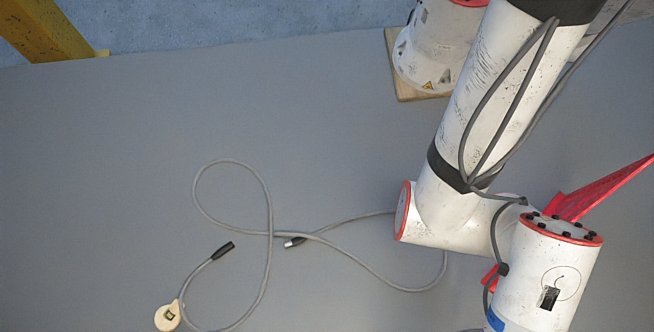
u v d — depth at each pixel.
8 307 0.672
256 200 0.732
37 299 0.676
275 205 0.730
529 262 0.422
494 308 0.461
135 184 0.736
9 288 0.680
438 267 0.705
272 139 0.766
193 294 0.684
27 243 0.702
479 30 0.351
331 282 0.695
